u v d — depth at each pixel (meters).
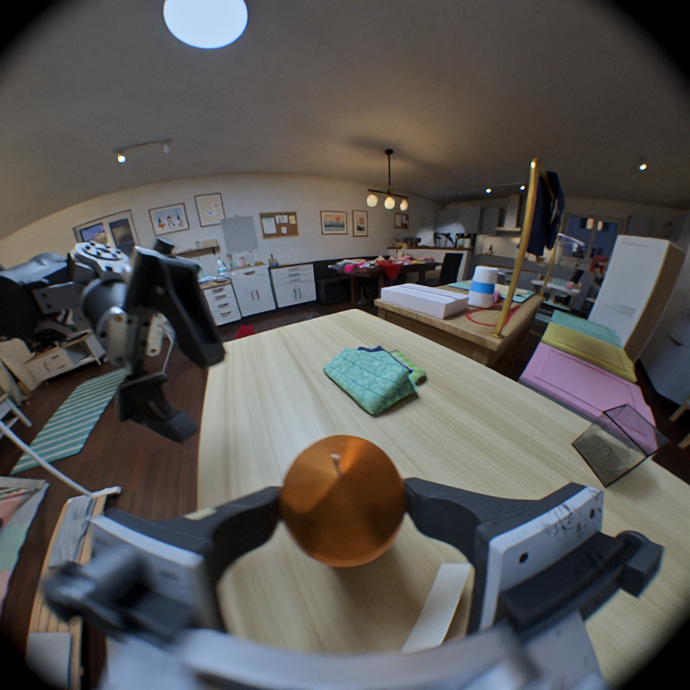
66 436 0.794
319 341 0.508
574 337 0.519
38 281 0.064
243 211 2.458
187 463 0.813
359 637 0.064
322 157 2.071
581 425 0.175
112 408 1.148
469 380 0.315
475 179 2.467
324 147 1.810
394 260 2.865
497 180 2.293
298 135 1.502
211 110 0.871
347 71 0.702
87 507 0.407
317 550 0.056
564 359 0.410
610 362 0.342
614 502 0.076
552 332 0.567
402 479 0.082
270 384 0.354
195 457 0.851
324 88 0.865
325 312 2.956
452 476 0.174
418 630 0.059
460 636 0.050
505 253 3.599
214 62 0.464
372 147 1.834
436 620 0.056
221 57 0.445
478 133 1.225
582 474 0.121
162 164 1.350
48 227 1.019
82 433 0.855
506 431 0.208
